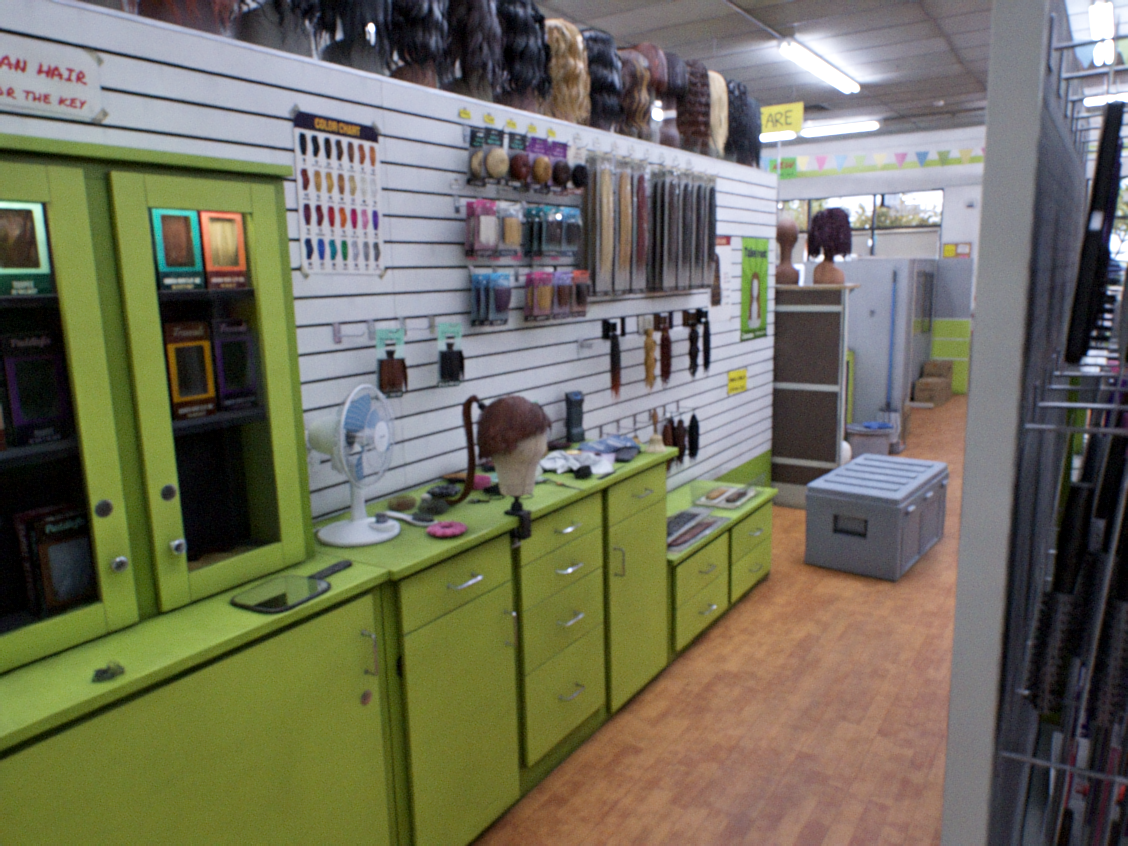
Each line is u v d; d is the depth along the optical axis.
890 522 4.130
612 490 2.803
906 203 13.487
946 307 9.960
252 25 2.193
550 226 2.931
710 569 3.494
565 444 3.184
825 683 3.173
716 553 3.627
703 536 3.509
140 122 1.817
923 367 9.628
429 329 2.638
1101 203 0.749
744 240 4.794
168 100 1.879
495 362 2.936
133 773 1.447
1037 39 0.692
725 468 4.826
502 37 2.961
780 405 5.412
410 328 2.521
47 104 1.655
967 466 0.776
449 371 2.603
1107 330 0.760
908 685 3.143
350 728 1.873
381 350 2.369
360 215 2.358
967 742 0.817
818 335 5.202
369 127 2.362
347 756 1.871
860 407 7.061
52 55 1.656
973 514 0.780
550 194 3.139
